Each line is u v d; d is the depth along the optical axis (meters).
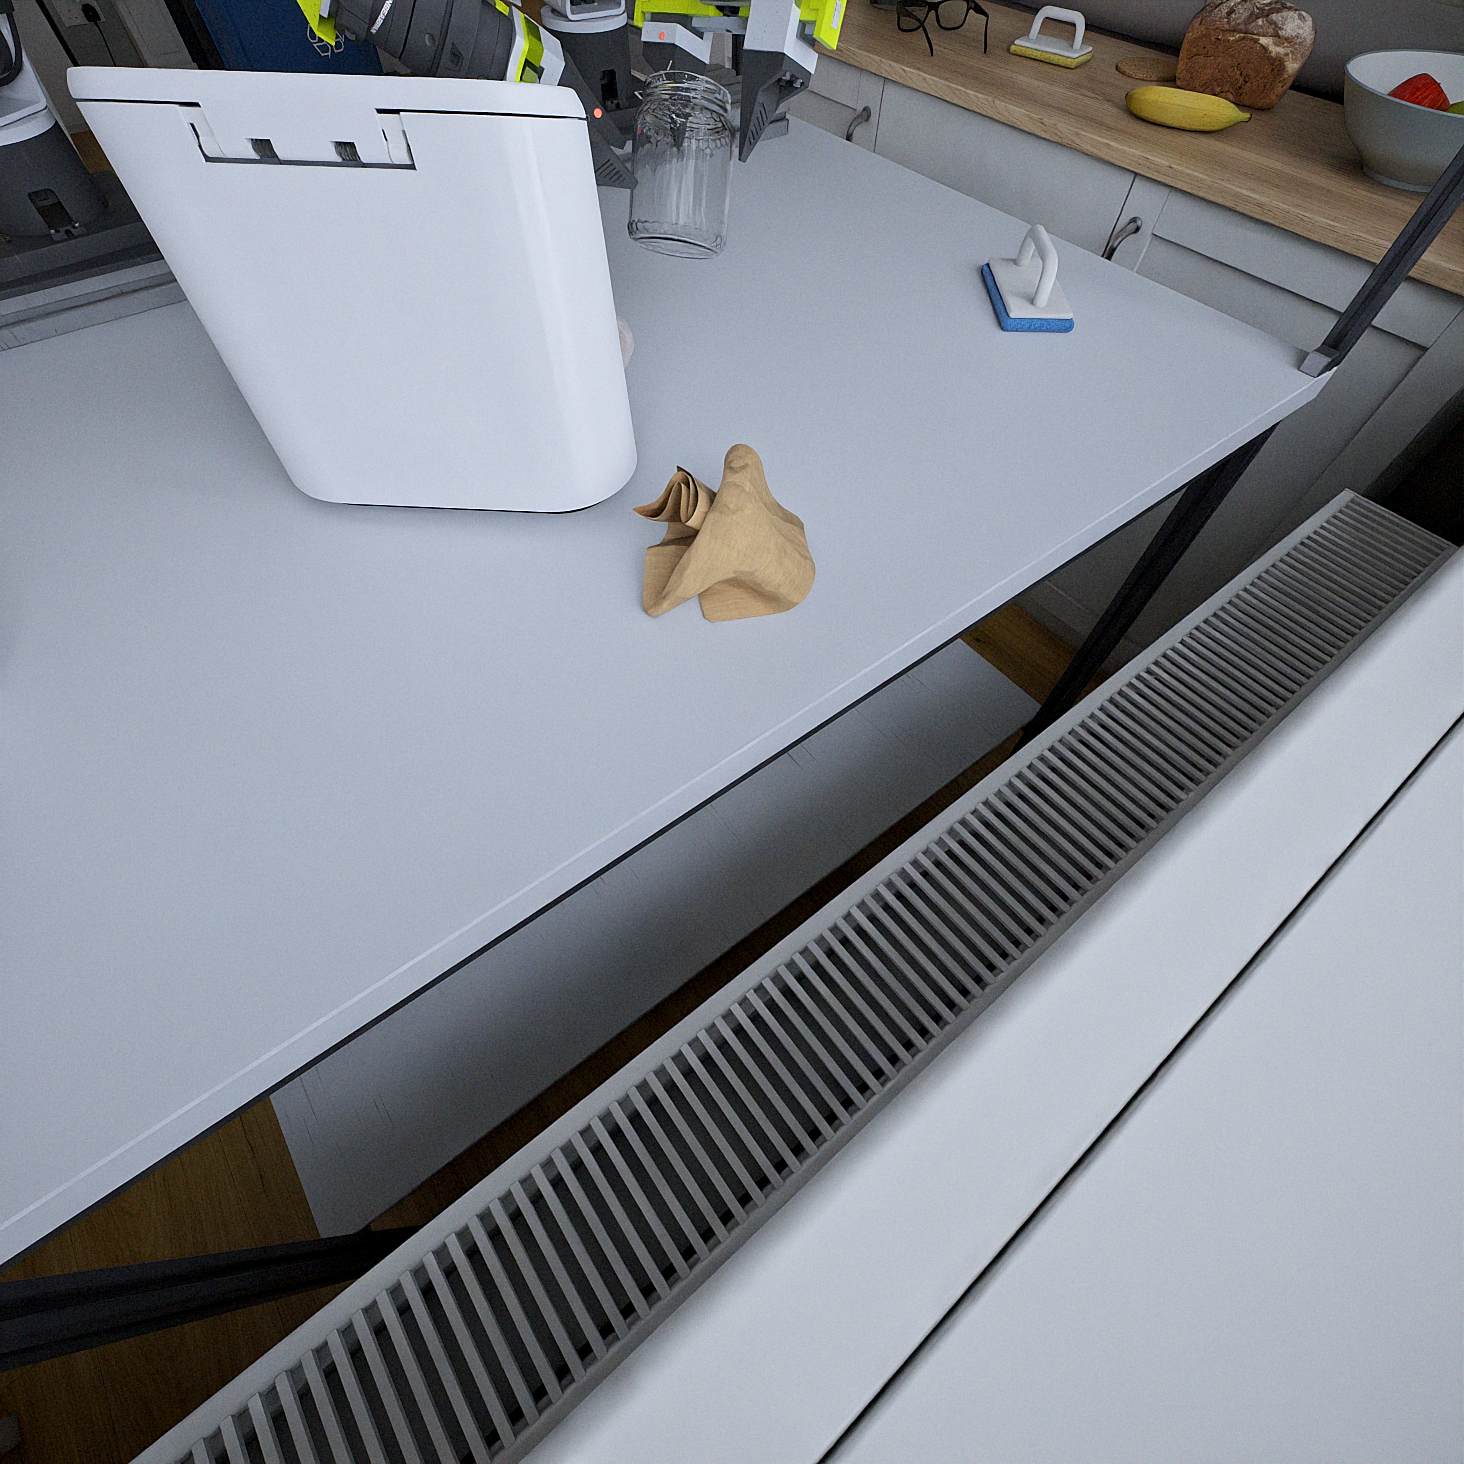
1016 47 1.148
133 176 0.343
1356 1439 0.166
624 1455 0.163
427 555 0.487
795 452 0.555
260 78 0.309
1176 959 0.227
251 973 0.332
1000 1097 0.205
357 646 0.442
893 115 1.184
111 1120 0.299
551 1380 0.293
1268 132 0.979
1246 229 0.897
